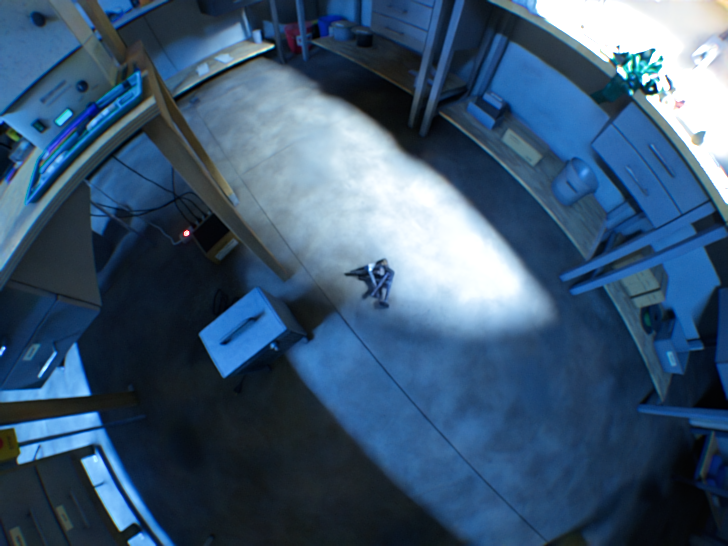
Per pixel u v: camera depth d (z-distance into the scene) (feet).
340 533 2.267
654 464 2.306
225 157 3.996
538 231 3.814
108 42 0.674
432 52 2.782
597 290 3.537
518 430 2.797
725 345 1.133
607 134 1.655
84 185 1.511
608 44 1.426
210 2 2.606
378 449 2.712
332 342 3.114
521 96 3.608
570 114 3.018
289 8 4.884
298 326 2.799
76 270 1.111
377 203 3.769
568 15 1.111
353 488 2.520
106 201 3.663
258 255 2.330
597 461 2.524
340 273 3.399
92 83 0.571
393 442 2.748
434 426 2.834
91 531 0.723
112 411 2.454
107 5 1.672
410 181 3.940
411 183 3.928
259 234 3.525
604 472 2.429
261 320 2.100
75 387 2.430
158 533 1.839
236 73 5.068
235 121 4.336
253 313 2.114
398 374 3.027
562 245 3.768
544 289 3.479
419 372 3.043
